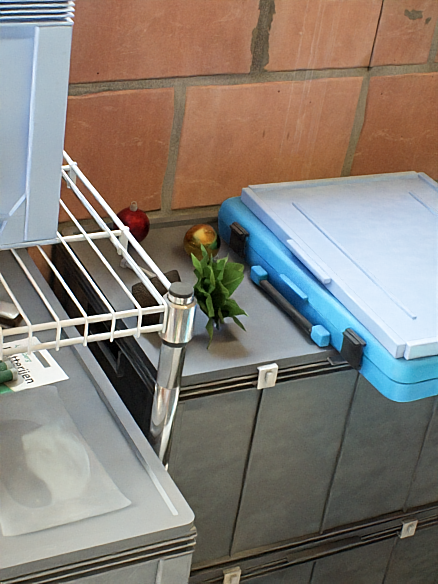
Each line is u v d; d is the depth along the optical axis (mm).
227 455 1433
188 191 1649
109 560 1056
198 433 1389
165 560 1086
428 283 1437
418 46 1699
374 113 1728
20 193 1106
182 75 1542
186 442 1388
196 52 1533
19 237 1124
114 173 1576
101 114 1518
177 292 1093
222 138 1626
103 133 1534
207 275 1374
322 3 1582
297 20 1579
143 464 1145
